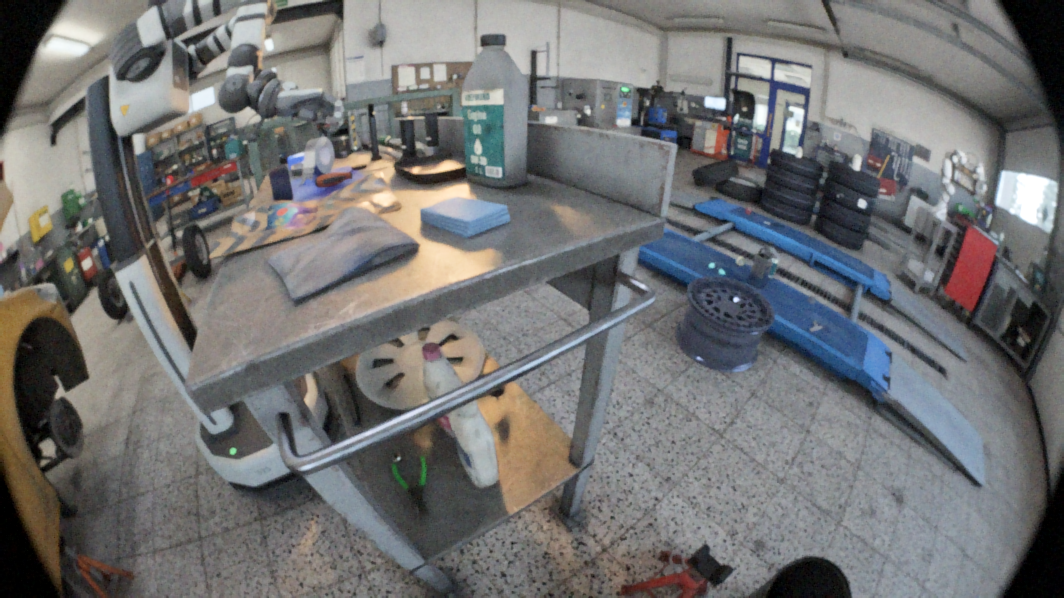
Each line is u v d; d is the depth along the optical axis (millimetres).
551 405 1222
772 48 5003
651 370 1364
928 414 821
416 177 510
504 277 281
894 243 3199
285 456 175
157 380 1099
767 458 954
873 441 890
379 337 233
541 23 5282
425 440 729
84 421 648
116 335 1338
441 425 745
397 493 609
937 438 705
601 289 449
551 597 658
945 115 2252
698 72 6824
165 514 572
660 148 349
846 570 515
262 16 321
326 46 6790
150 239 489
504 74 388
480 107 425
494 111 413
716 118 6340
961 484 479
